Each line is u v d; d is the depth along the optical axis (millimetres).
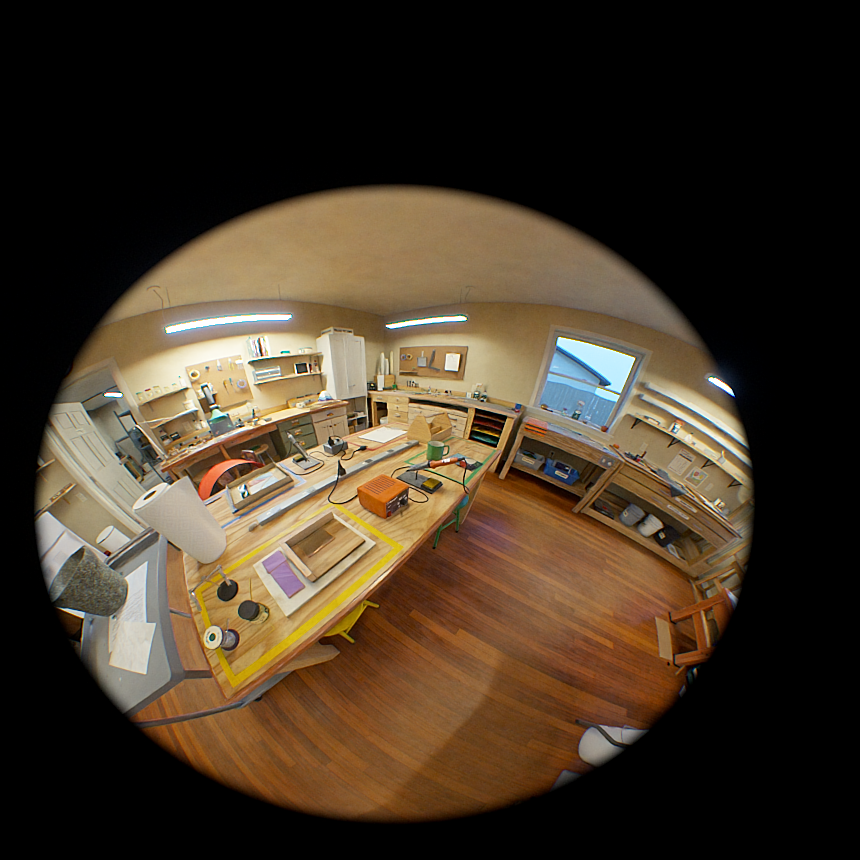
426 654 761
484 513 1623
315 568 395
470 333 1617
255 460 1153
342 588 382
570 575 1047
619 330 572
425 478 717
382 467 800
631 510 1174
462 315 1204
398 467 800
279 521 540
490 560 1229
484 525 1505
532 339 1249
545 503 1740
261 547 456
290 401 1937
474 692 568
